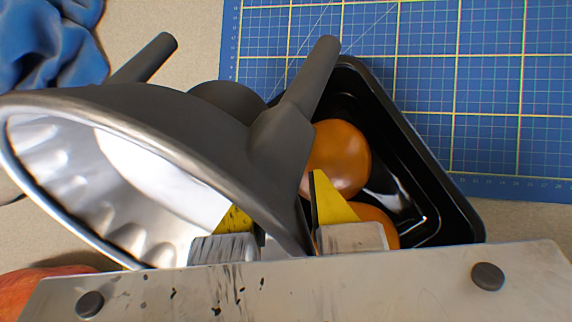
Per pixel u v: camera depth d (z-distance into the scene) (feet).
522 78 0.973
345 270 0.265
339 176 0.861
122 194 0.660
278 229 0.338
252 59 1.163
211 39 1.211
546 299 0.230
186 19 1.236
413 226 1.025
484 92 0.994
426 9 1.040
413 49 1.044
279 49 1.143
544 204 0.956
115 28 1.305
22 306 1.008
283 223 0.341
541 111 0.959
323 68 0.512
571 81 0.945
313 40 1.117
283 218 0.344
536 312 0.225
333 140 0.868
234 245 0.336
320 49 0.534
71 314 0.268
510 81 0.980
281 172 0.394
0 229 1.396
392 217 1.039
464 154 1.000
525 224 0.965
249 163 0.365
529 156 0.962
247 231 0.358
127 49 1.289
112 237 0.675
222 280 0.273
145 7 1.278
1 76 1.310
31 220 1.361
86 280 0.290
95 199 0.639
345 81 0.989
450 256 0.262
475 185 0.991
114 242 0.680
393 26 1.060
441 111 1.019
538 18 0.970
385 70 1.061
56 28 1.272
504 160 0.976
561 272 0.242
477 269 0.245
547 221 0.953
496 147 0.982
